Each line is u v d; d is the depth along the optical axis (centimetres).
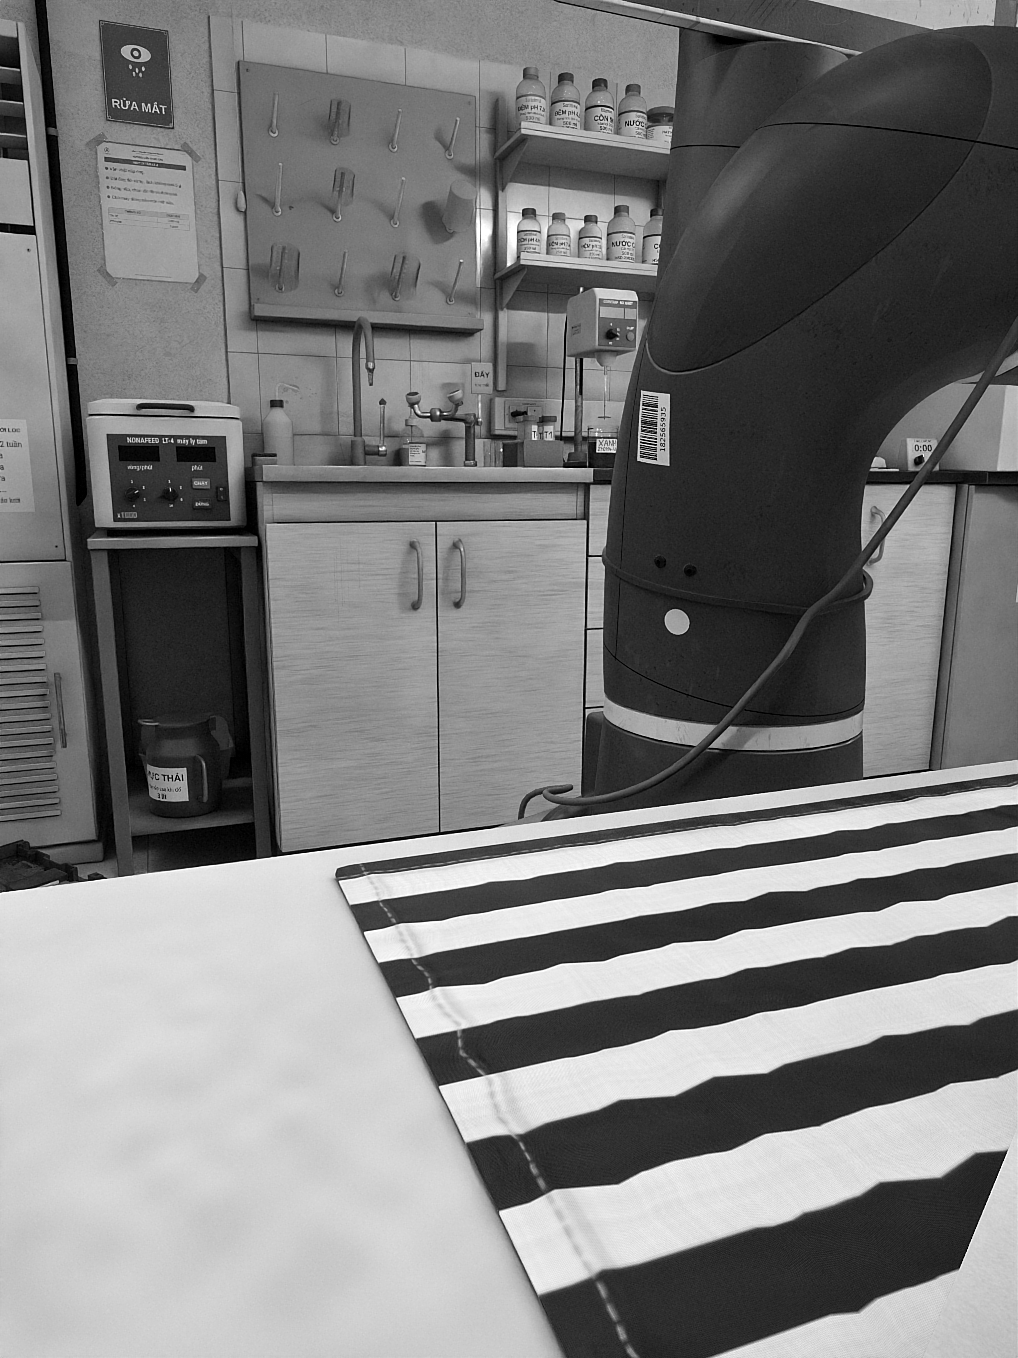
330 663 193.4
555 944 18.3
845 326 36.1
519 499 202.9
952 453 242.6
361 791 201.0
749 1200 11.8
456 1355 9.8
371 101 236.0
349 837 202.1
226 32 223.2
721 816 25.4
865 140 33.4
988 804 26.5
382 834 204.6
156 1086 14.2
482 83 245.6
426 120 241.4
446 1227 11.5
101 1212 11.7
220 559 246.4
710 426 39.2
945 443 37.3
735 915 19.6
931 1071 14.4
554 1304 10.3
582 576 209.6
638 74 260.6
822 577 42.4
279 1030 15.6
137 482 185.9
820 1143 12.8
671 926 19.1
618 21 255.9
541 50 250.2
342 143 235.5
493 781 211.5
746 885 21.0
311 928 19.2
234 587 242.1
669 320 38.9
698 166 42.9
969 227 34.0
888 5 43.0
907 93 33.2
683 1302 10.3
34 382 195.4
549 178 256.5
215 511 192.0
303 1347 9.9
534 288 260.8
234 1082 14.3
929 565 243.5
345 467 184.8
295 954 18.2
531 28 248.3
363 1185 12.2
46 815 210.2
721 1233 11.3
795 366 37.1
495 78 246.5
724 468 39.8
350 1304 10.4
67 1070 14.6
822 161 34.0
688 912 19.7
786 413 38.1
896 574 240.3
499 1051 14.9
